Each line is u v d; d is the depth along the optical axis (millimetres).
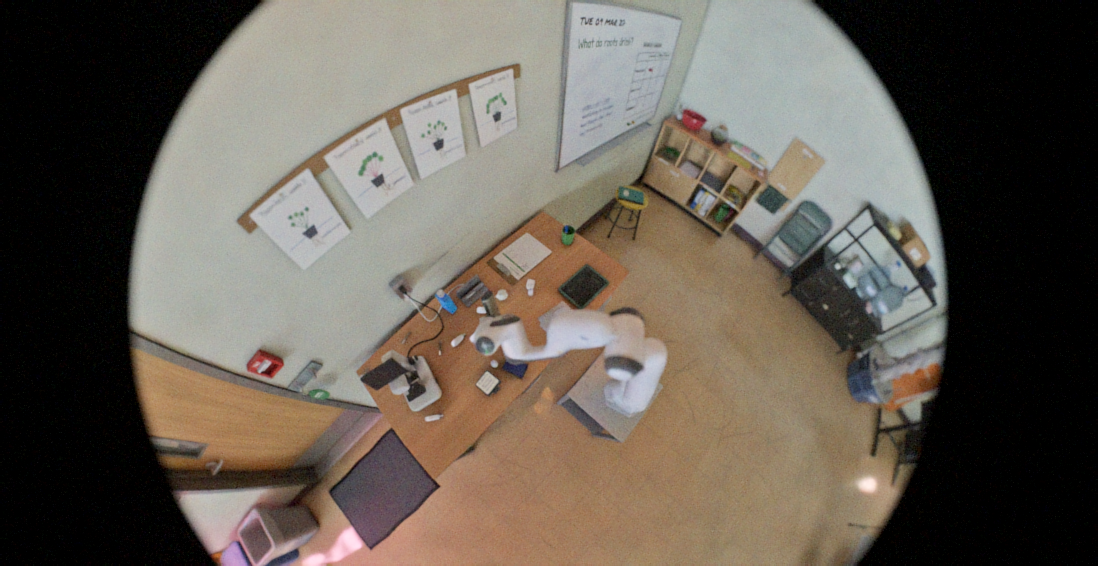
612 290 1377
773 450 1569
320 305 816
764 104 1477
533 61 800
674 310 2171
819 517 1173
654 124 2127
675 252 2469
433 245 1146
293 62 288
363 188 686
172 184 198
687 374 1913
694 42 1464
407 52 483
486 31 580
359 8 297
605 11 754
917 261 792
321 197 586
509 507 1489
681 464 1599
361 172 645
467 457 1637
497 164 1107
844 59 625
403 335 1244
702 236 2594
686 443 1669
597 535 1392
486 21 549
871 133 813
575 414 1653
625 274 1425
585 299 1335
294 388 872
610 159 1956
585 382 1246
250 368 610
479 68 683
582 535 1396
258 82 254
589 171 1831
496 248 1492
